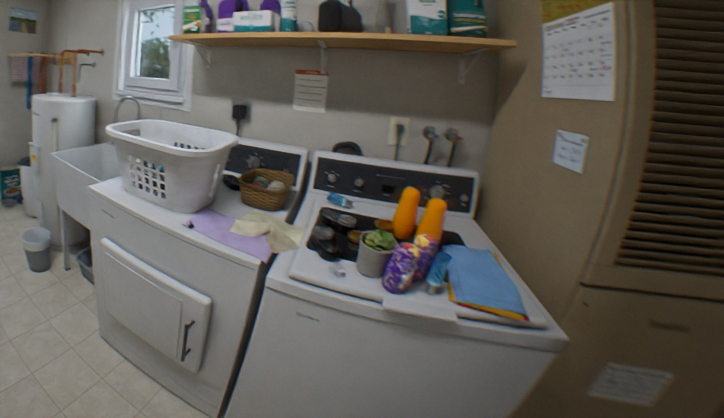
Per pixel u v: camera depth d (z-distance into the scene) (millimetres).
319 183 939
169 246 699
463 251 397
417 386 261
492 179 577
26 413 503
